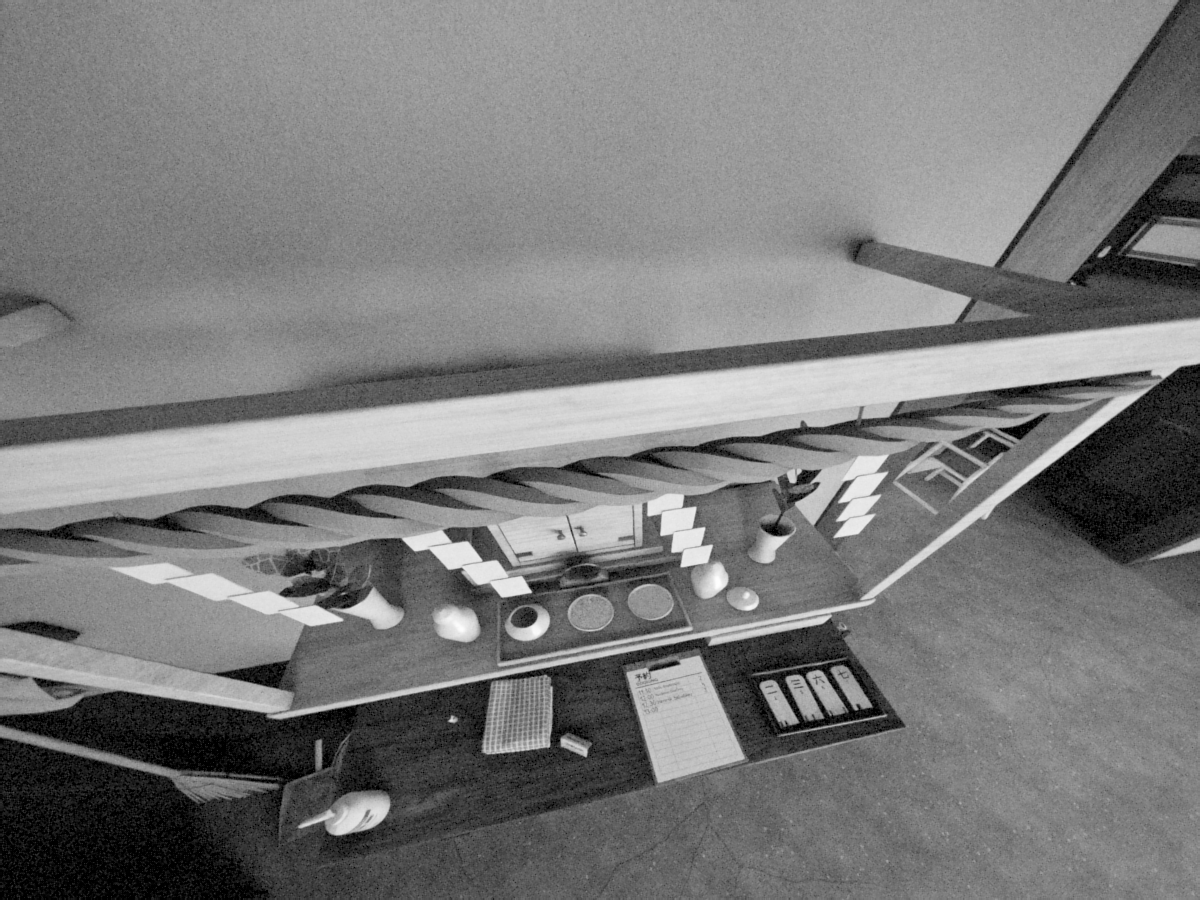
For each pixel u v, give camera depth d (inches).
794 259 16.70
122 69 9.67
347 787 34.69
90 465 5.95
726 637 41.92
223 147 11.03
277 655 39.79
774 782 57.14
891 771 57.73
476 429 6.79
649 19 10.60
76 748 41.16
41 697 32.07
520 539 20.55
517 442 7.22
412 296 15.07
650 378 6.65
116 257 12.51
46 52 9.28
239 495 21.56
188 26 9.36
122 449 5.84
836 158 14.01
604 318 17.24
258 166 11.47
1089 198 16.75
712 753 35.68
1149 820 52.79
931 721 62.56
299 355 16.07
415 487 8.16
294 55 9.99
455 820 32.75
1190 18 12.55
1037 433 11.93
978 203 16.24
